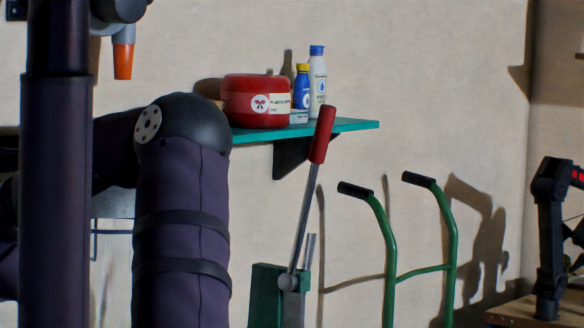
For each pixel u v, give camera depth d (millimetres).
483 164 4192
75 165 964
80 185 970
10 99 2573
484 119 4167
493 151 4239
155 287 1268
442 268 3557
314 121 3155
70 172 963
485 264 4275
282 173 3272
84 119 966
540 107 4396
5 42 2547
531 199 4440
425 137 3880
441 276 4045
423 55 3824
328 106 2360
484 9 4097
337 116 3498
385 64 3663
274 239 3326
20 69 2586
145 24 2864
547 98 4380
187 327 1240
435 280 4017
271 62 3242
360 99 3579
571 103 4333
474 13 4047
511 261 4428
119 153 1411
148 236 1299
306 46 3353
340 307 3604
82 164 969
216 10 3052
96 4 2572
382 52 3644
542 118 4396
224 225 1324
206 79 3049
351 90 3539
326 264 3527
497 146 4259
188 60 2991
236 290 3221
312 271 3477
